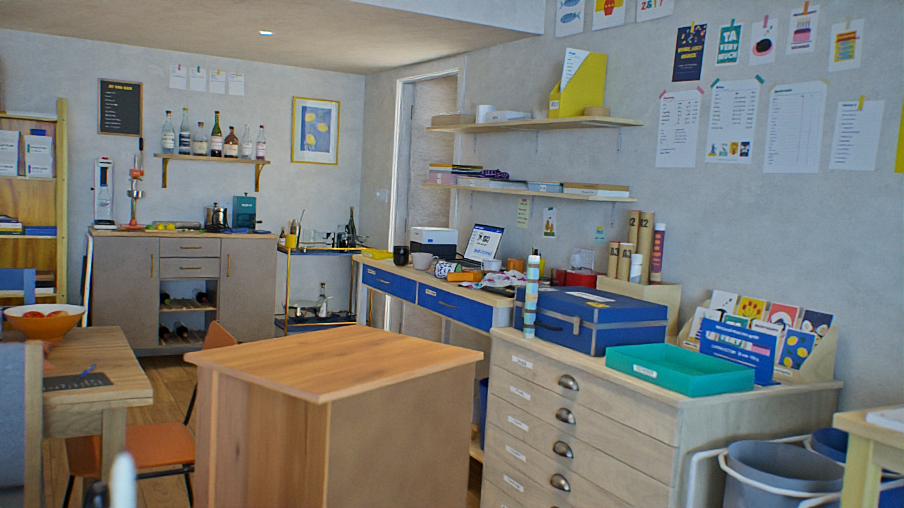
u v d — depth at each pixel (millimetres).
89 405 1957
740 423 2179
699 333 2693
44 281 4666
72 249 4971
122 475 688
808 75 2496
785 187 2570
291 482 1646
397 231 5363
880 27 2289
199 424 1814
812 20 2484
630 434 2214
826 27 2442
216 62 5251
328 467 1559
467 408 1949
